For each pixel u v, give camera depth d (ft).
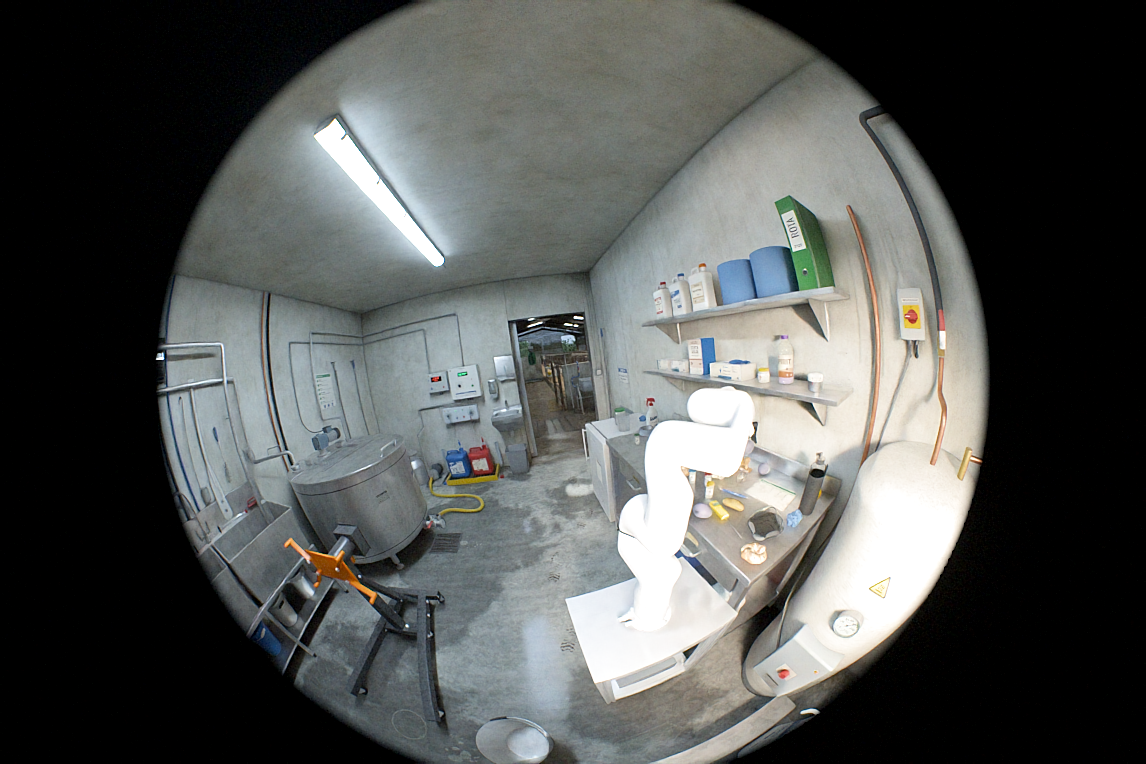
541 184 3.846
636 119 2.070
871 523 0.483
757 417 3.212
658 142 2.590
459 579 4.177
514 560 5.009
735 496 2.546
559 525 6.414
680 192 3.640
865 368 1.286
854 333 1.382
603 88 1.452
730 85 0.859
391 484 4.456
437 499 8.036
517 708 1.016
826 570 0.767
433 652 1.897
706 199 3.093
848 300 1.367
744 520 2.059
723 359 3.892
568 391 20.071
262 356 2.737
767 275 2.009
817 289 1.375
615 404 10.351
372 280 5.937
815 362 2.039
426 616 2.562
